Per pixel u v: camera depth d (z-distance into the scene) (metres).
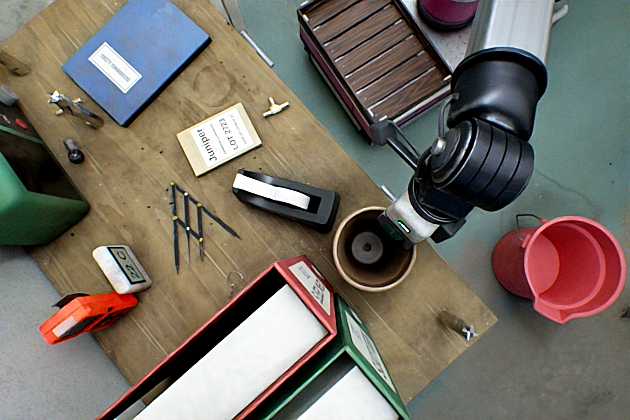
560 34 1.579
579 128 1.535
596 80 1.554
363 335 0.413
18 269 0.566
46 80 0.630
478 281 1.479
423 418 1.430
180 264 0.593
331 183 0.601
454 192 0.334
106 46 0.619
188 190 0.605
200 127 0.603
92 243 0.599
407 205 0.404
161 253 0.595
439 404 1.434
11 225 0.490
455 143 0.320
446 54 1.317
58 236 0.602
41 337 0.509
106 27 0.623
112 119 0.620
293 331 0.276
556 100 1.549
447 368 1.447
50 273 0.596
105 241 0.599
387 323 0.576
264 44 1.602
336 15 1.341
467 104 0.339
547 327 1.455
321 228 0.559
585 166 1.518
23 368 0.453
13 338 0.472
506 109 0.332
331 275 0.586
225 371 0.274
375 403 0.270
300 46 1.598
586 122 1.537
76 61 0.617
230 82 0.623
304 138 0.610
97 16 0.640
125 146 0.615
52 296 0.584
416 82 1.293
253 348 0.275
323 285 0.453
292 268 0.319
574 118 1.539
